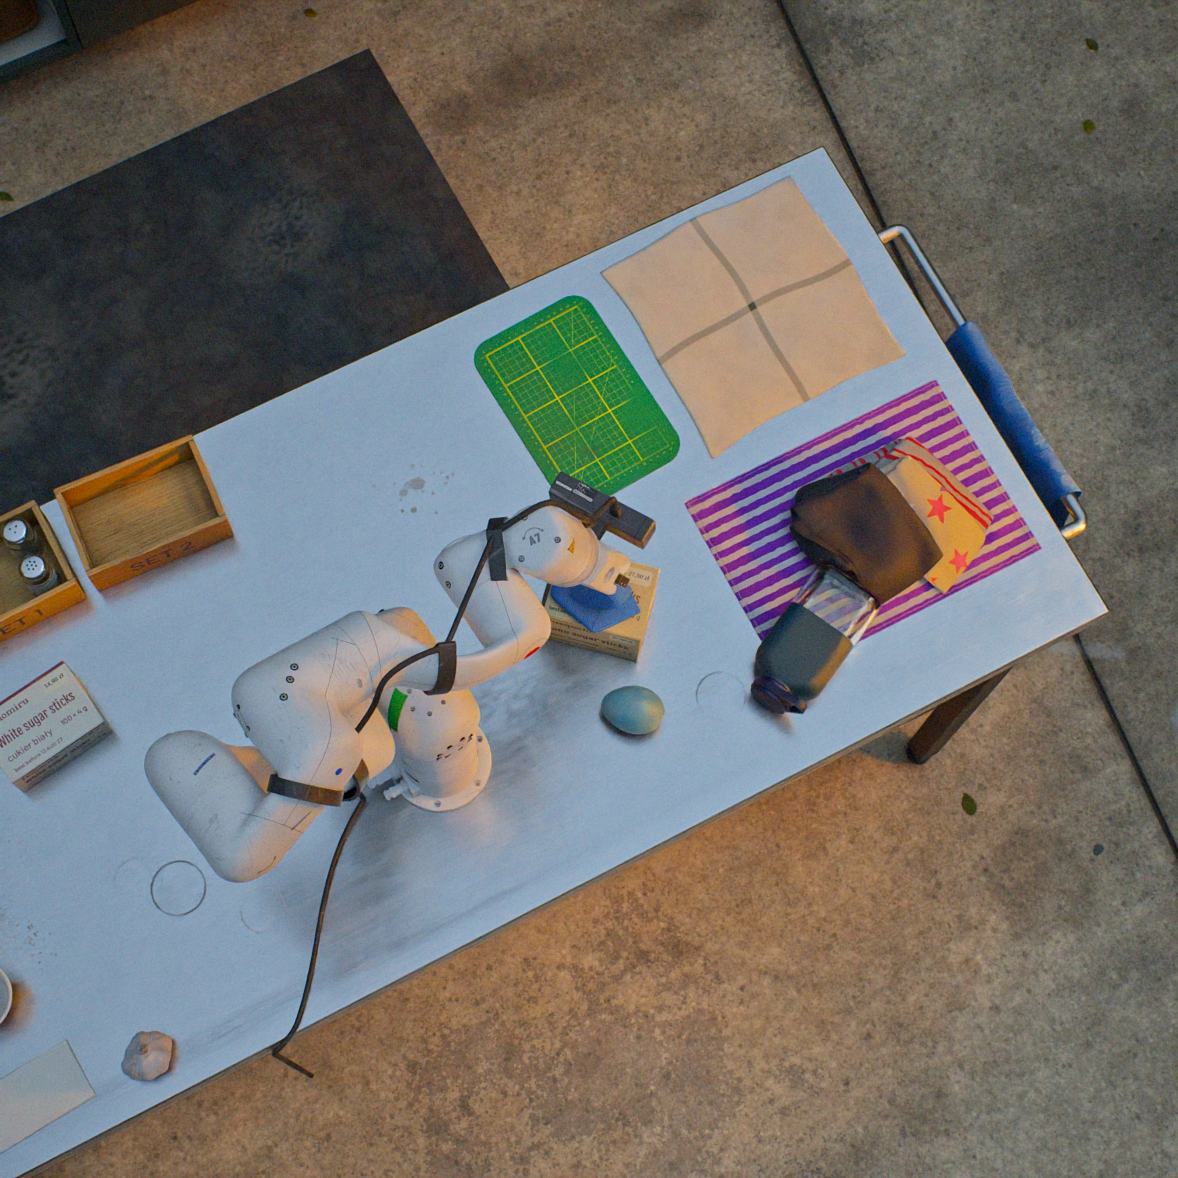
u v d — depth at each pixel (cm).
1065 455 347.0
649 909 320.6
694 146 364.1
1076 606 243.5
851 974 318.2
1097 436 348.3
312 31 369.6
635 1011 315.5
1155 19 375.2
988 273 357.7
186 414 344.6
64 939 227.8
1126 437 348.4
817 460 248.4
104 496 243.8
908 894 322.4
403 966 227.8
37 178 358.6
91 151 360.6
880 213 360.9
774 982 317.5
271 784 180.8
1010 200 362.4
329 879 230.0
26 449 341.8
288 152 361.0
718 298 255.1
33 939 227.7
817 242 257.9
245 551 242.9
